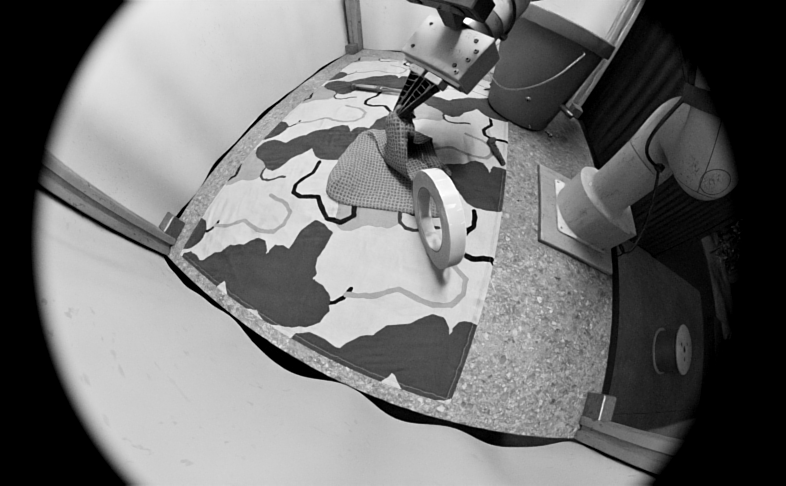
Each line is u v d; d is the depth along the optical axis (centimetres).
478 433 73.3
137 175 21.4
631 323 87.4
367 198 32.8
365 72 52.6
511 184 34.7
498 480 9.7
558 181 33.6
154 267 22.7
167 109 22.4
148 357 8.2
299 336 24.8
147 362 7.8
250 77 36.4
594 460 10.5
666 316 84.2
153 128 21.0
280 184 34.7
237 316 25.5
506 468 12.5
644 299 92.9
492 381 22.2
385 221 31.4
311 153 37.6
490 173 35.5
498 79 37.4
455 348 24.2
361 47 61.9
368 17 51.0
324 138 39.4
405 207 32.1
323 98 46.4
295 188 34.2
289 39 38.5
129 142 17.4
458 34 17.5
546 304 26.0
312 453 8.4
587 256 27.7
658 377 66.1
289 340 24.6
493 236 30.4
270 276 28.0
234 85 33.6
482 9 11.3
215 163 41.7
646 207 82.1
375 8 47.1
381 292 27.2
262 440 7.7
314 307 26.4
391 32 55.3
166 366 9.1
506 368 22.8
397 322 25.7
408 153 36.4
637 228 98.8
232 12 21.6
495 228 30.9
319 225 31.2
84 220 11.9
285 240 30.3
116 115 13.3
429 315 26.0
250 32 28.2
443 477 10.2
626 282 99.7
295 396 15.7
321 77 52.5
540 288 27.0
